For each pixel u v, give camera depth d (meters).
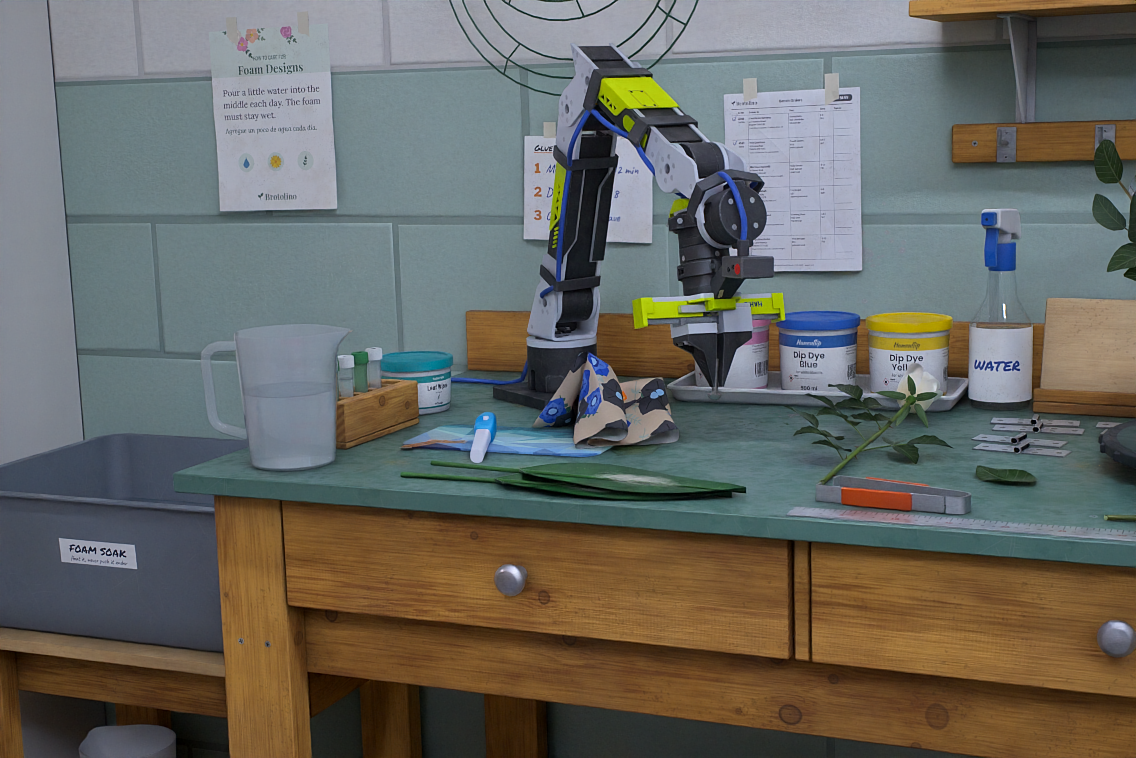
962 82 2.159
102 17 2.672
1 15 2.615
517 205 2.438
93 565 2.324
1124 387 2.021
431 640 1.816
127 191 2.710
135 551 2.289
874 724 1.630
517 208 2.439
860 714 1.634
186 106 2.638
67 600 2.357
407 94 2.479
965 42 2.151
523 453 1.875
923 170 2.198
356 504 1.744
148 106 2.666
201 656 2.265
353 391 2.014
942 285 2.213
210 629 2.267
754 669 1.670
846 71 2.216
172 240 2.690
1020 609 1.511
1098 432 1.906
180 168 2.662
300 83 2.542
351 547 1.787
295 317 2.622
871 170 2.225
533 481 1.720
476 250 2.477
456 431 2.004
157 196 2.688
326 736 2.733
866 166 2.226
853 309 2.266
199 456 2.701
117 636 2.336
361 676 1.861
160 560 2.275
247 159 2.598
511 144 2.426
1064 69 2.108
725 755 2.453
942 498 1.553
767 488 1.678
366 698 2.604
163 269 2.707
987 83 2.147
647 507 1.614
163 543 2.266
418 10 2.449
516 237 2.448
